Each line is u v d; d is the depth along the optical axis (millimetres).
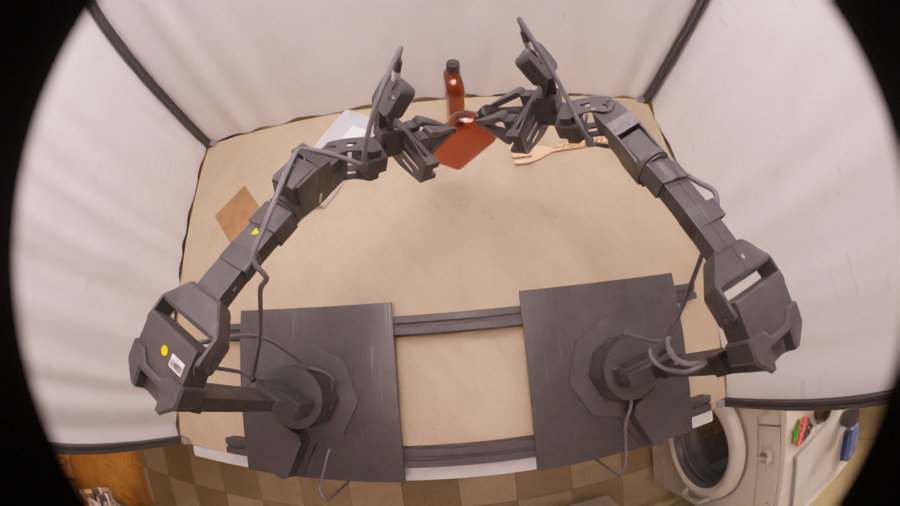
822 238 371
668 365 412
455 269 756
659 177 330
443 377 687
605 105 389
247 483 1217
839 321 322
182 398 221
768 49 395
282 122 893
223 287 289
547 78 385
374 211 802
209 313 265
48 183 278
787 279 470
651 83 837
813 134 350
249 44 607
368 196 814
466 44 733
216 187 839
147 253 635
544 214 794
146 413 526
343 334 669
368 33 660
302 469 572
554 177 824
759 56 429
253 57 647
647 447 1269
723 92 584
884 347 192
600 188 815
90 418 335
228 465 1239
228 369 418
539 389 633
